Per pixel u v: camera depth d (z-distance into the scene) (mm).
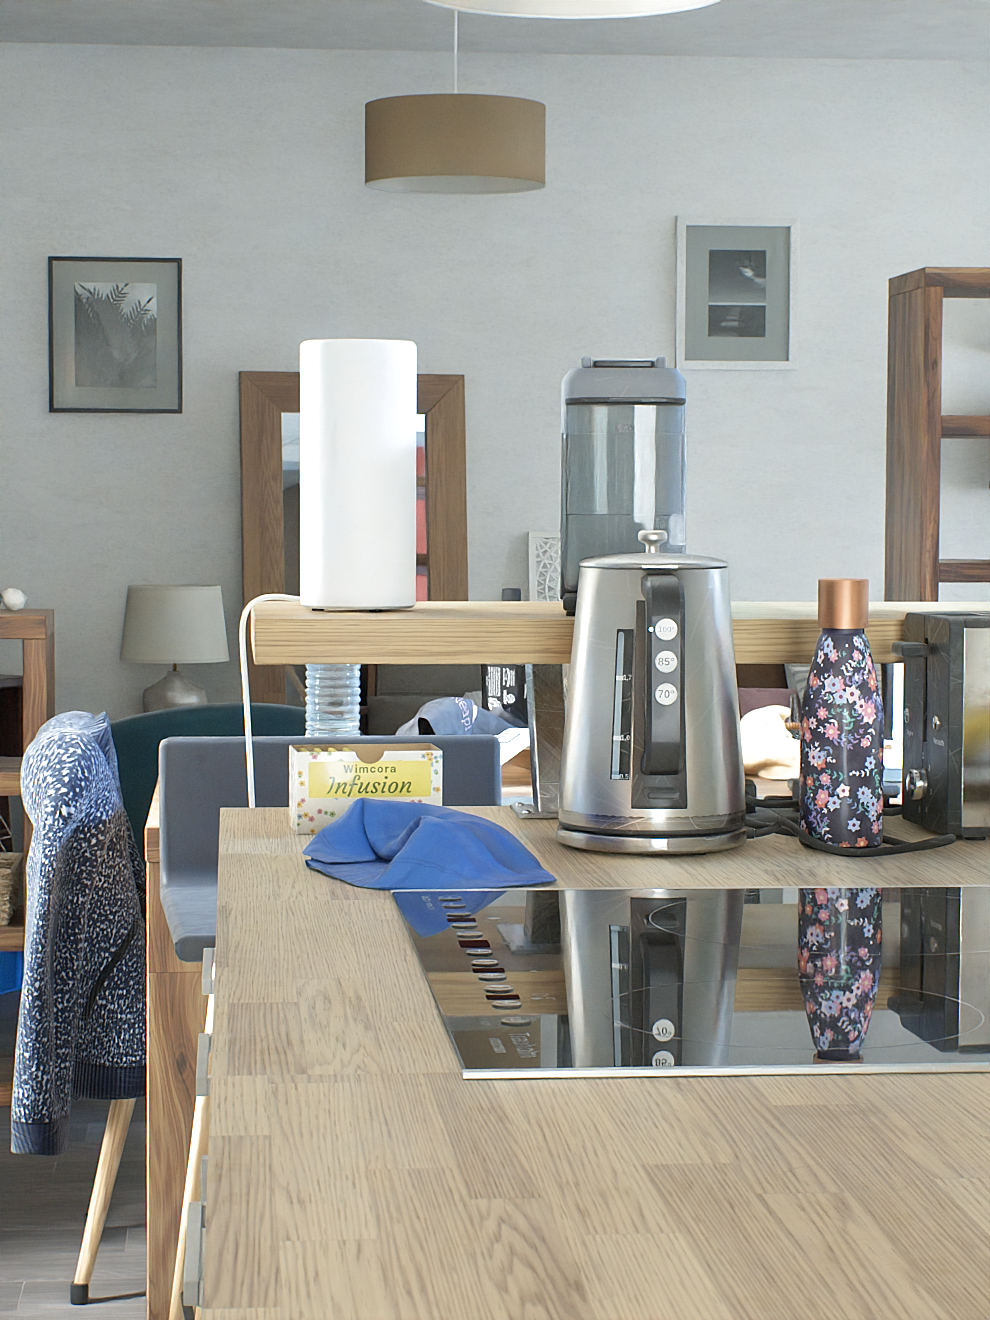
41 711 5426
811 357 8980
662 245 8915
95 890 4079
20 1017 4010
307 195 8801
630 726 2250
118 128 8735
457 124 6965
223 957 1765
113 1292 4206
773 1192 1180
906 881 2125
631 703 2253
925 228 8991
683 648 2191
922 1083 1399
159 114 8745
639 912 1934
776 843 2351
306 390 2608
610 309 8911
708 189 8918
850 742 2288
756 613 2614
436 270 8853
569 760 2294
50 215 8731
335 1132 1286
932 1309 1013
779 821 2333
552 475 8925
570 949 1777
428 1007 1597
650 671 2190
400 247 8838
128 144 8741
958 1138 1280
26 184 8719
